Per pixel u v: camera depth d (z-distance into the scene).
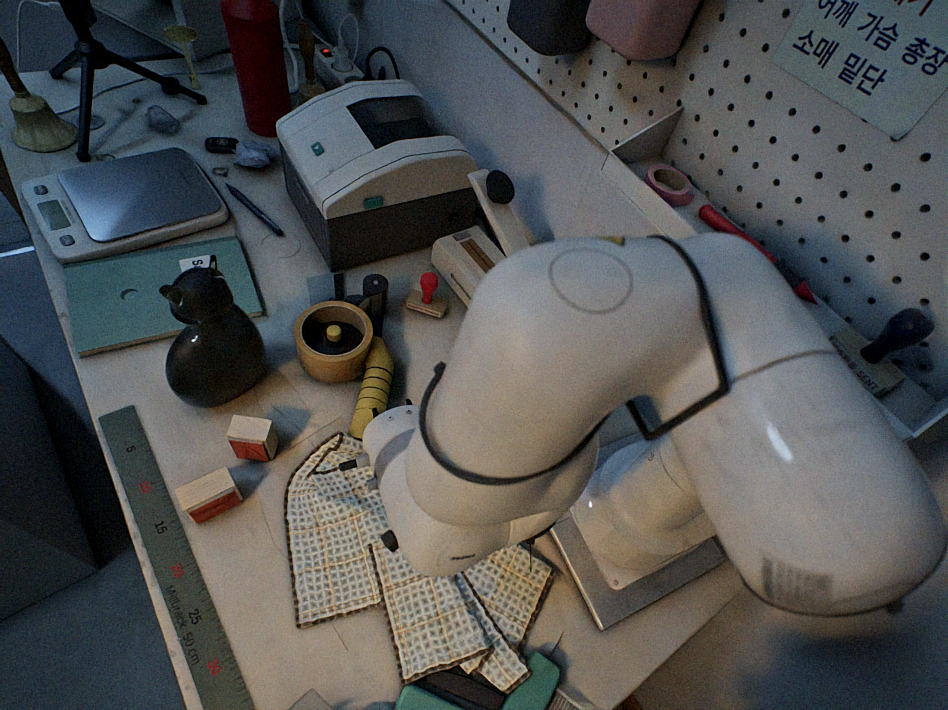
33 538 0.924
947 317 0.390
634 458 0.580
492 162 0.823
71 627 1.076
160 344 0.645
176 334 0.654
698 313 0.208
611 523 0.534
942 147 0.357
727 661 0.809
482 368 0.210
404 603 0.520
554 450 0.236
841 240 0.430
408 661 0.500
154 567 0.511
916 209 0.381
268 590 0.518
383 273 0.776
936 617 0.506
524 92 0.703
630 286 0.200
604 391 0.204
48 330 1.426
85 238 0.686
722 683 0.843
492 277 0.211
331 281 0.749
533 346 0.193
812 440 0.188
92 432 1.298
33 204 0.700
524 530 0.390
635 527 0.534
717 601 0.596
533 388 0.199
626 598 0.569
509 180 0.643
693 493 0.453
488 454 0.243
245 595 0.512
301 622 0.505
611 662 0.540
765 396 0.200
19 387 1.225
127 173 0.754
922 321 0.364
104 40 0.960
